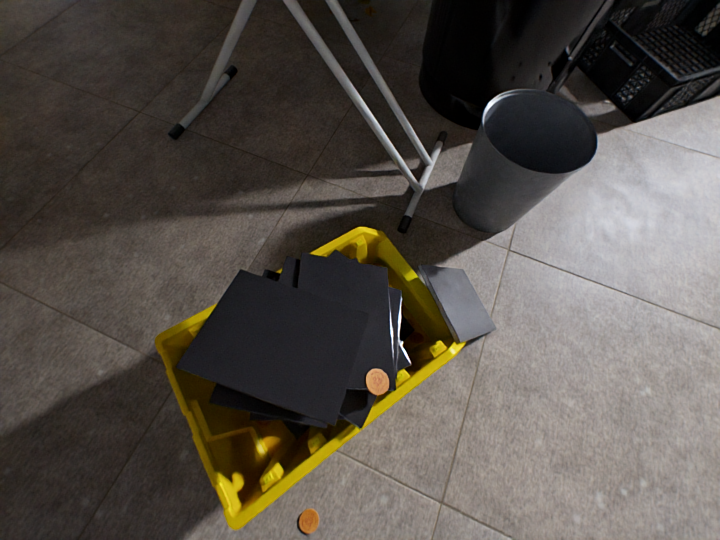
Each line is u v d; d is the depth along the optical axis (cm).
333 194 86.0
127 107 97.0
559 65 77.0
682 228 84.8
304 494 58.6
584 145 63.3
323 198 85.4
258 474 54.3
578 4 63.7
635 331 73.0
